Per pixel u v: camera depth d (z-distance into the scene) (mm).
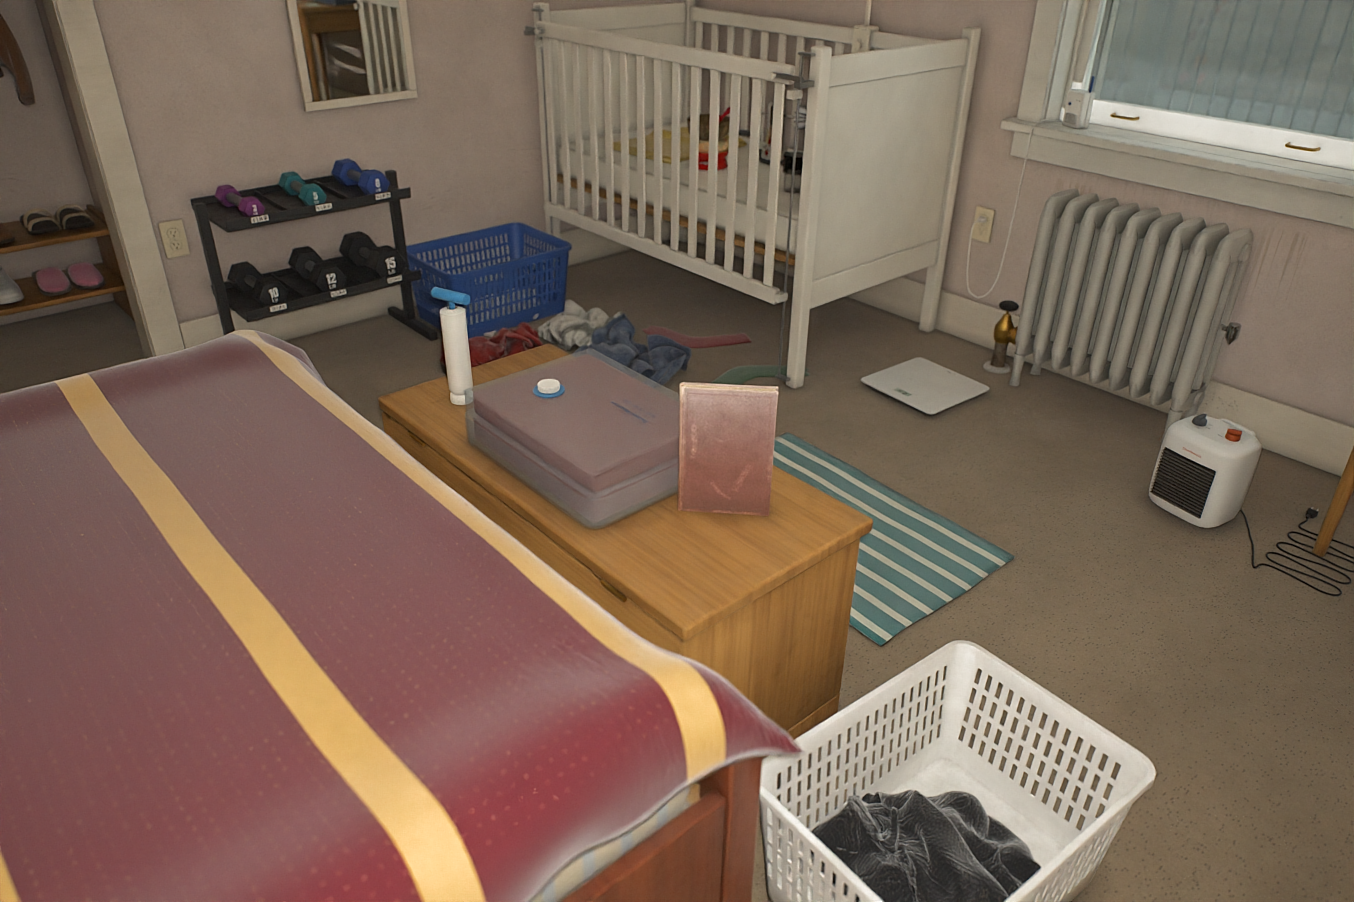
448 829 958
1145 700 1950
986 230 3299
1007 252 3273
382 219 3490
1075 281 2895
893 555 2352
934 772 1779
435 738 1062
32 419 1675
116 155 2842
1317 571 2323
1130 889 1580
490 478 1775
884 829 1638
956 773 1778
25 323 3506
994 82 3111
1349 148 2541
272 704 1110
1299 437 2756
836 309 3736
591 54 3295
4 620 1228
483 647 1197
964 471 2708
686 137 3737
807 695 1784
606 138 3381
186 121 2946
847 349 3414
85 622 1227
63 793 998
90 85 2734
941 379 3161
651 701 1113
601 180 3592
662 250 3339
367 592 1287
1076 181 3015
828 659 1785
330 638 1208
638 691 1118
